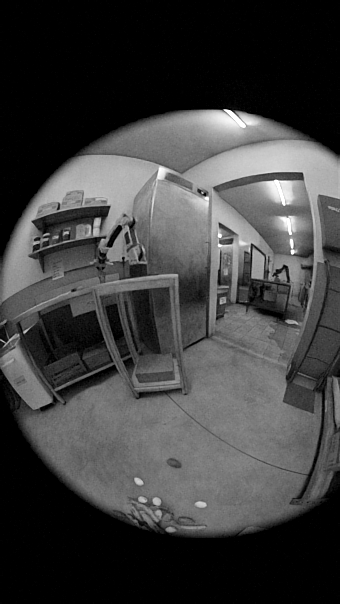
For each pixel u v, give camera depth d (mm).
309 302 793
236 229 2577
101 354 892
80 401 517
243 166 498
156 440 474
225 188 864
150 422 587
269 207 1784
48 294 456
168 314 1078
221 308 2290
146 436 484
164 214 691
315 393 692
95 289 404
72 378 525
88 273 805
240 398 812
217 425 612
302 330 865
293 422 526
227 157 481
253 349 1431
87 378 770
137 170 505
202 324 1517
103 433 386
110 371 948
